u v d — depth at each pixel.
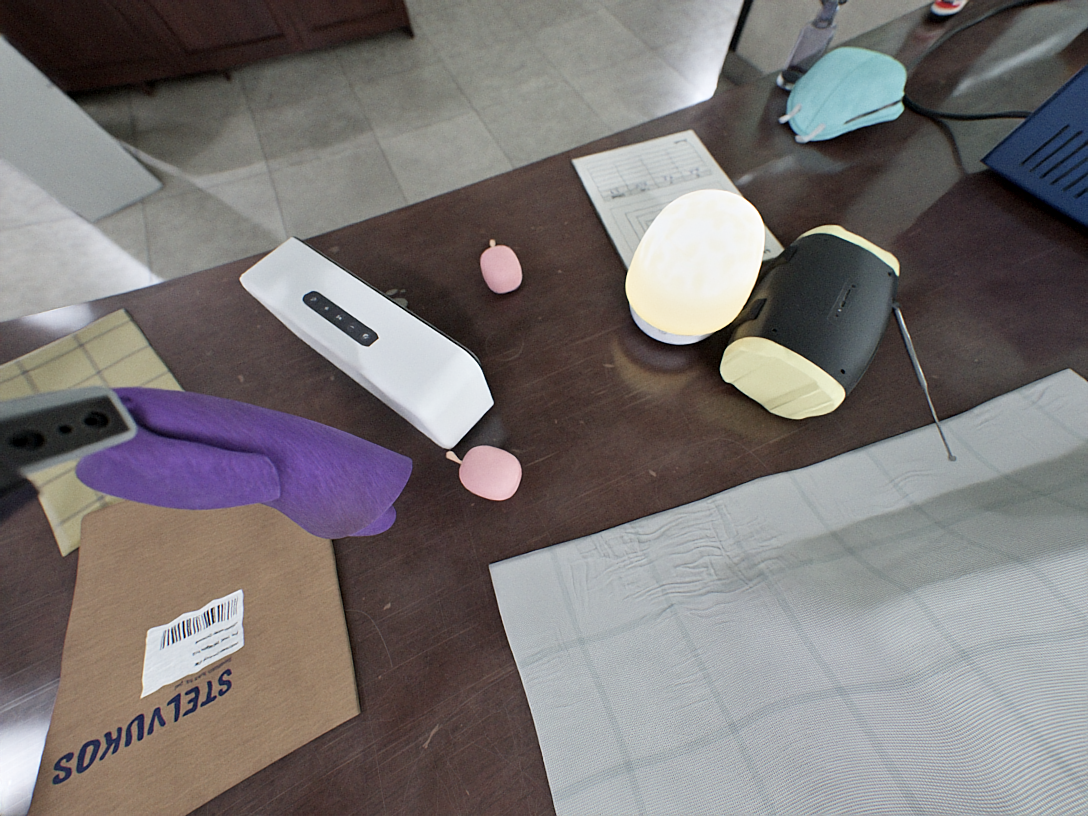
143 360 0.488
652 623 0.342
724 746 0.306
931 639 0.295
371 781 0.308
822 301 0.382
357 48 2.592
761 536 0.367
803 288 0.388
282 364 0.480
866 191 0.561
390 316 0.363
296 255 0.403
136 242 1.882
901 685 0.285
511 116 2.220
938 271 0.494
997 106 0.614
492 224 0.572
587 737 0.311
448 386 0.336
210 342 0.499
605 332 0.480
